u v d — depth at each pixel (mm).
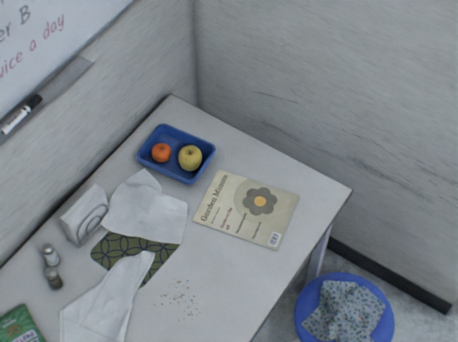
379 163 2203
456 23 1644
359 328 2059
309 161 2429
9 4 1451
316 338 2089
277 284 1889
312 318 2125
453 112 1856
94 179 2090
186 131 2205
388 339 2098
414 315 2627
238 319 1827
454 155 1973
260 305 1851
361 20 1814
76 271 1905
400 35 1772
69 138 1930
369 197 2371
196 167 2090
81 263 1920
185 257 1935
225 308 1845
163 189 2071
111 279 1882
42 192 1944
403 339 2570
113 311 1833
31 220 1965
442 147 1979
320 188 2080
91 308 1837
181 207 2012
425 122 1947
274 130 2419
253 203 2040
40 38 1593
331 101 2123
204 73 2421
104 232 1980
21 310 1808
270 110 2347
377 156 2184
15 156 1750
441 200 2153
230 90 2402
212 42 2264
